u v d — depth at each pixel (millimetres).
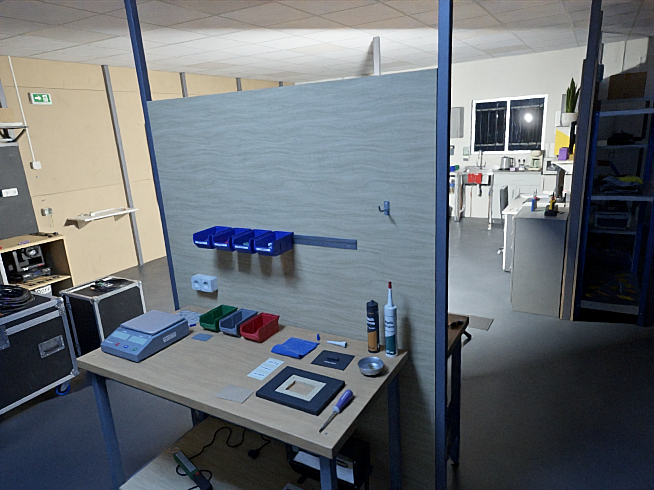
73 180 5682
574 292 3969
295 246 2058
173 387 1707
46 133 5369
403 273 1815
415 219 1729
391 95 1654
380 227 1814
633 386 3057
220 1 3293
